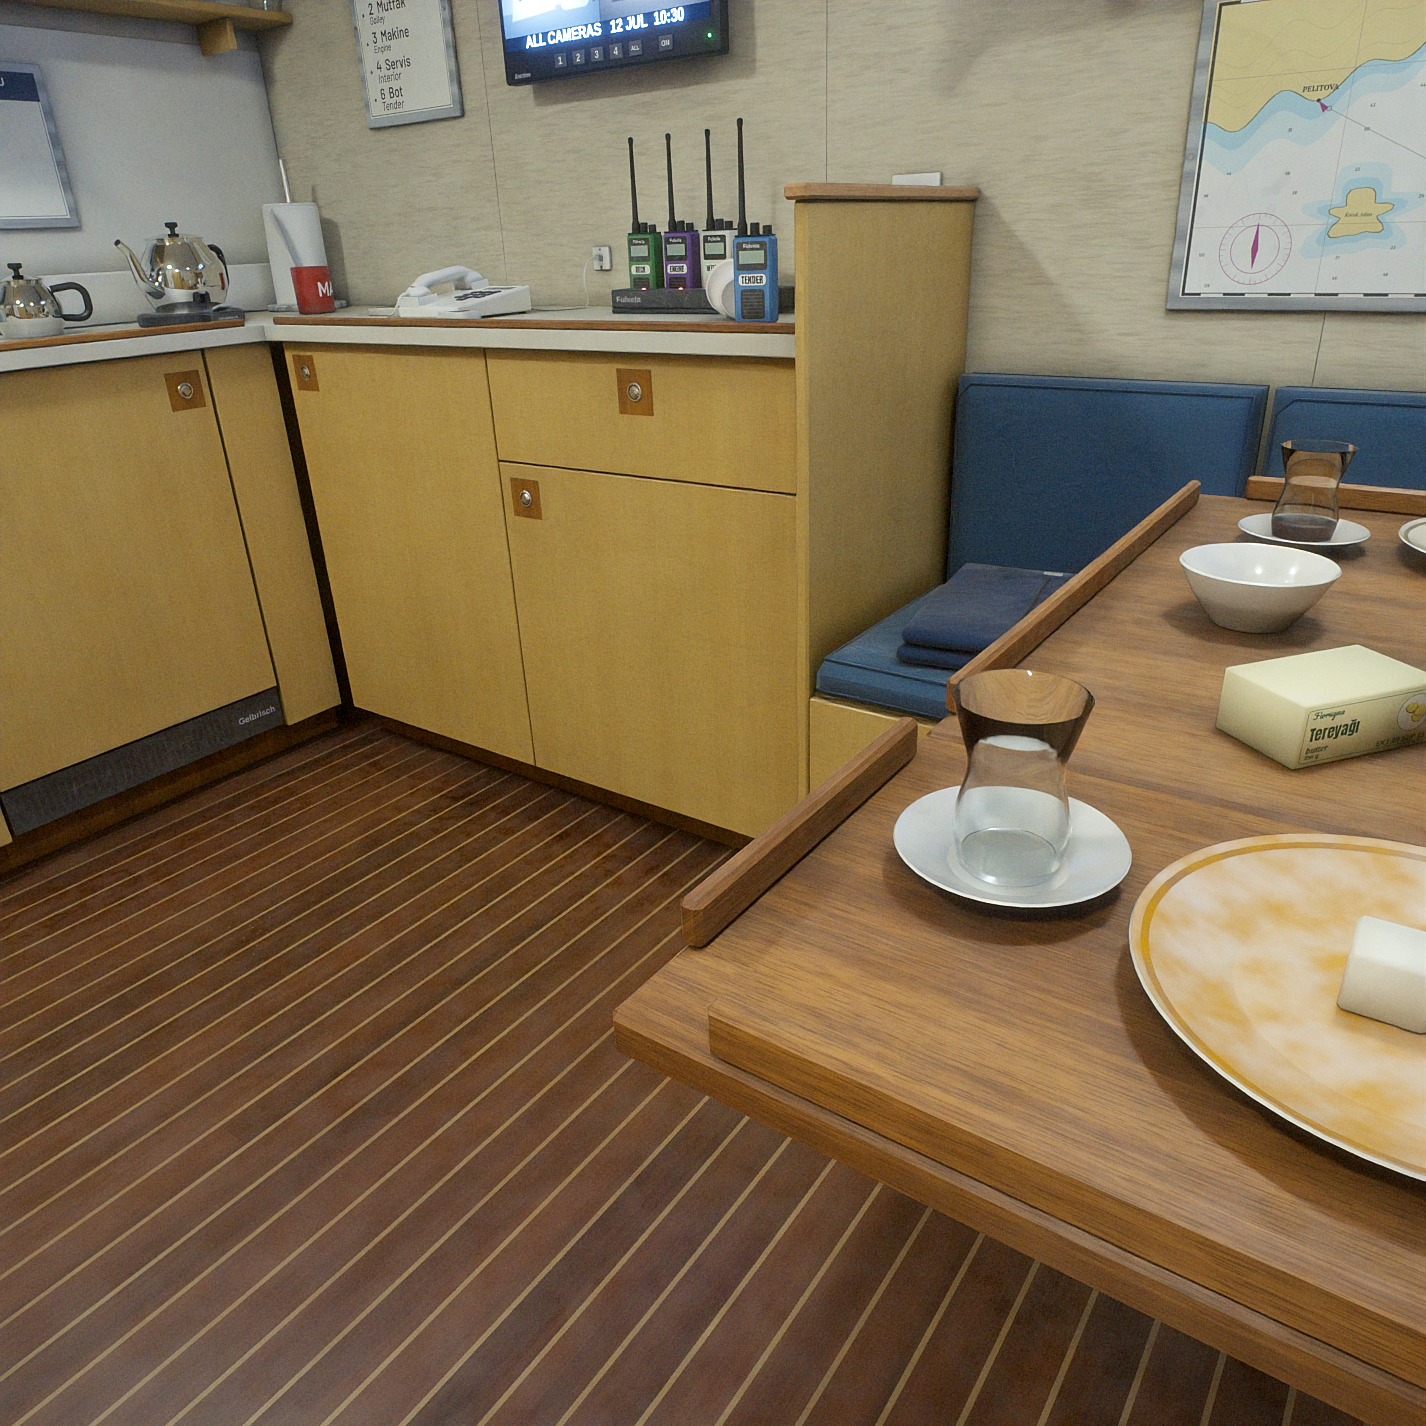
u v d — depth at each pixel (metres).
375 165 2.362
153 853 1.980
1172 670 0.721
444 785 2.186
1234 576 0.826
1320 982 0.418
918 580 1.778
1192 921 0.446
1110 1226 0.316
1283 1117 0.363
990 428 1.680
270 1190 1.257
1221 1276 0.299
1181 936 0.436
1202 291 1.501
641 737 1.865
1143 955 0.417
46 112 2.111
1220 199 1.448
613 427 1.646
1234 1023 0.394
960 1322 1.073
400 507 2.022
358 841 1.993
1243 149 1.411
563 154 2.061
